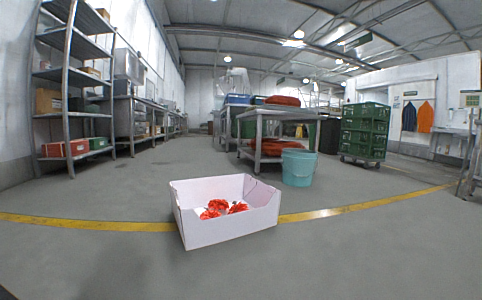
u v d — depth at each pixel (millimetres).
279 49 9026
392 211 864
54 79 1203
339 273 470
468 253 393
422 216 761
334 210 923
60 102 1285
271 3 5009
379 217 808
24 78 887
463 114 2544
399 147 4407
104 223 679
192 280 453
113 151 2001
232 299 397
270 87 14676
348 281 432
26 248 394
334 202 1033
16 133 891
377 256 520
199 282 448
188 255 560
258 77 14262
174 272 475
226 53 10015
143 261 501
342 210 919
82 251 479
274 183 1401
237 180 1019
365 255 537
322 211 916
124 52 2387
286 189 1267
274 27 6696
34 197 782
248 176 987
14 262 316
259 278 474
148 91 4619
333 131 3073
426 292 315
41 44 973
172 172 1610
